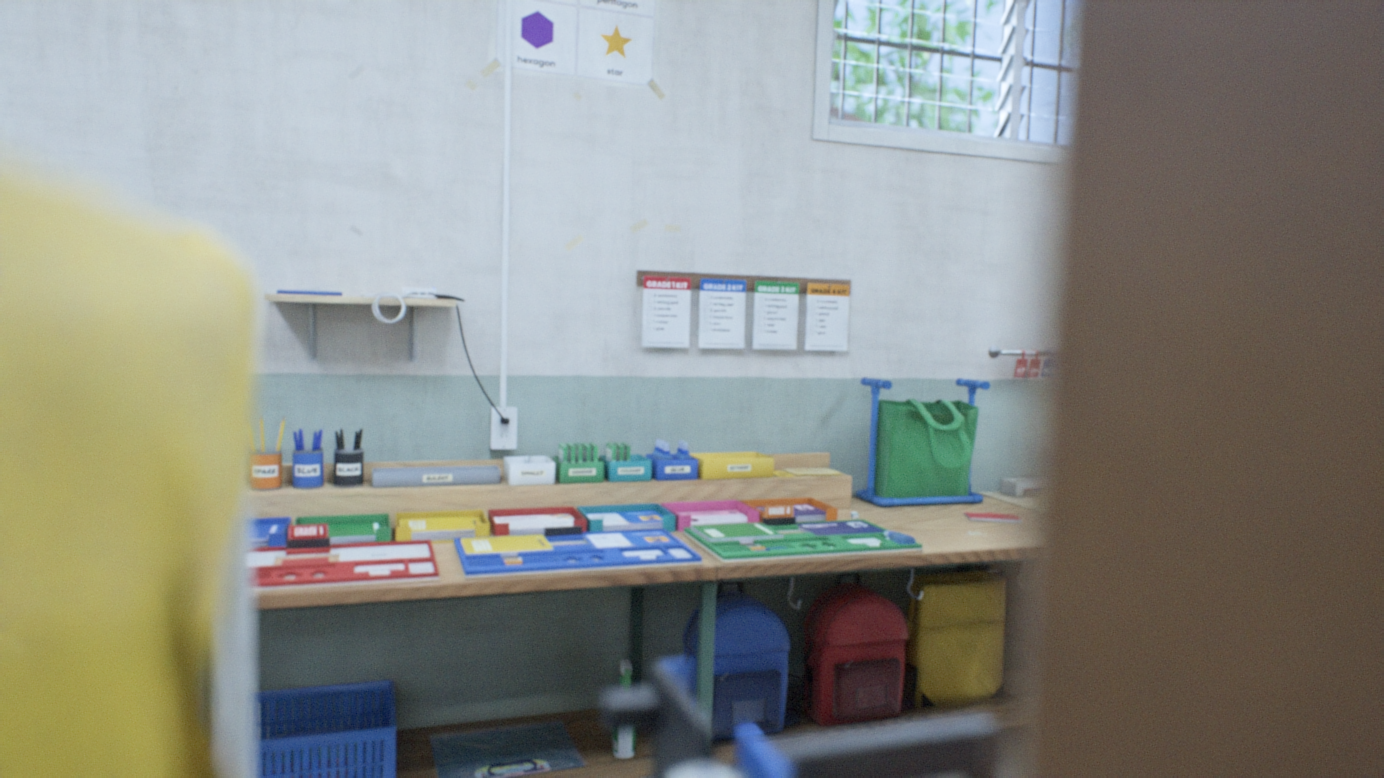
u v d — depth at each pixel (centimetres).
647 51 272.8
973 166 311.8
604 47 268.6
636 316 278.5
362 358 254.5
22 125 225.1
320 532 212.7
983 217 314.7
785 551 222.0
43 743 22.2
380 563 202.9
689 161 279.8
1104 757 20.9
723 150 283.0
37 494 22.0
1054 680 22.4
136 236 34.0
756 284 286.9
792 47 287.4
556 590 206.5
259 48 240.2
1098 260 21.1
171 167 236.0
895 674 267.2
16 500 20.7
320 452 240.1
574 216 270.0
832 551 225.2
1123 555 20.4
